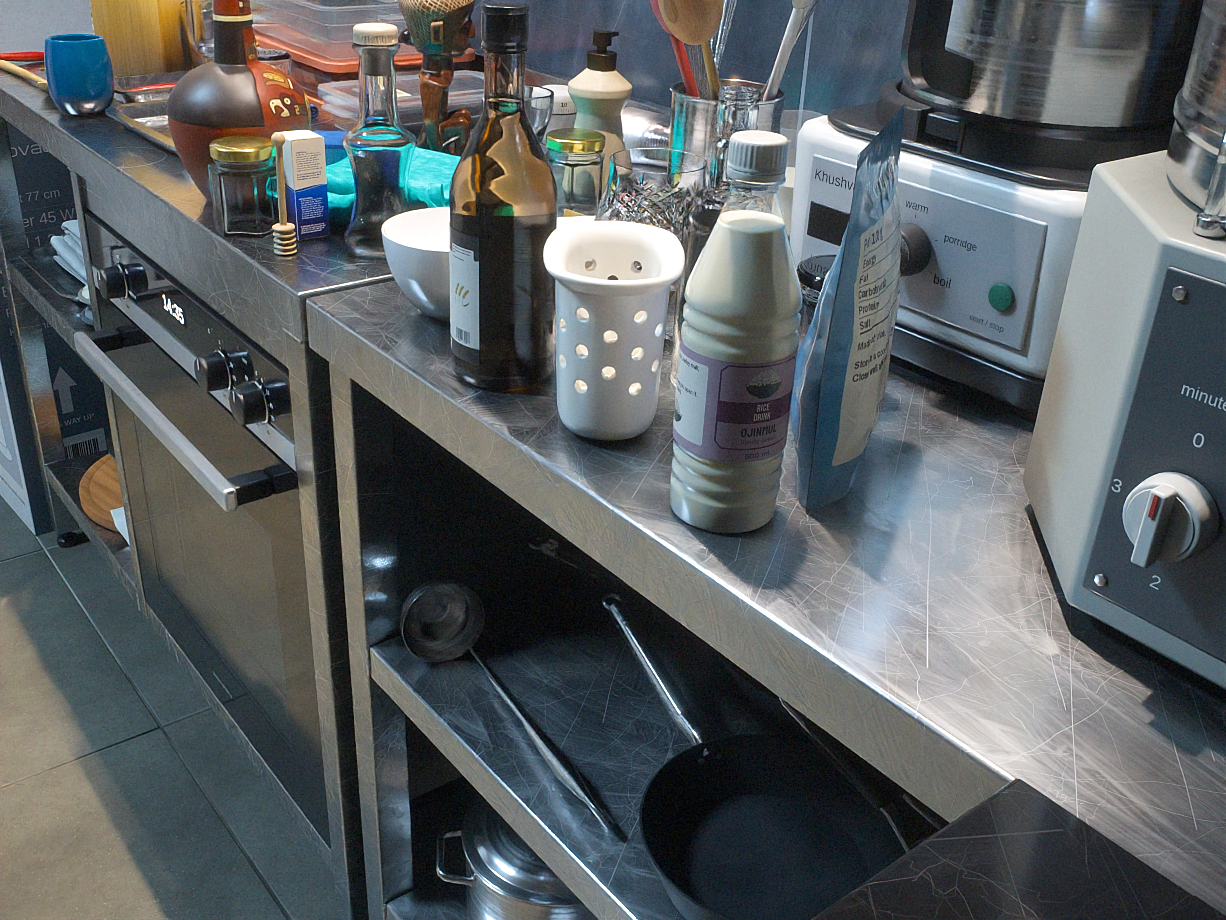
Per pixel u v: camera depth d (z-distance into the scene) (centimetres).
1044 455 70.5
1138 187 61.6
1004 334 84.0
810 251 95.8
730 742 98.0
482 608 113.1
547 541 113.9
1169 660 62.0
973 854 48.2
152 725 181.4
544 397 86.4
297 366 107.1
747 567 68.0
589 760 102.0
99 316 157.5
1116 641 63.3
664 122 134.4
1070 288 68.3
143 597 178.2
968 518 74.0
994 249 82.8
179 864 157.8
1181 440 55.8
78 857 157.9
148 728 180.7
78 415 222.4
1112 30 79.3
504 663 113.1
